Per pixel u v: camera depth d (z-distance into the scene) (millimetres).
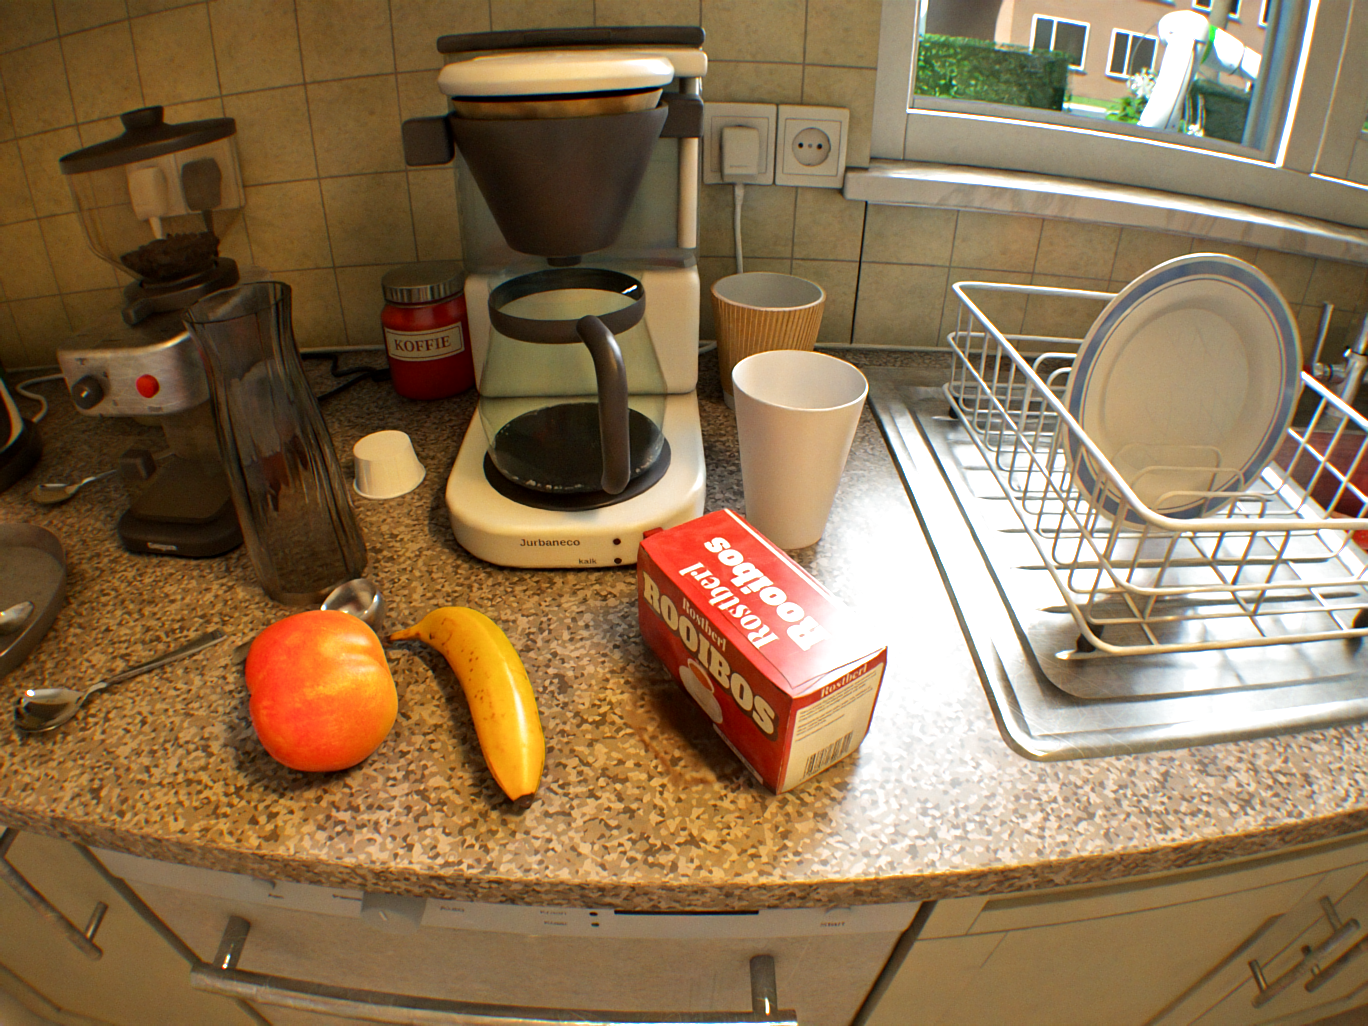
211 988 440
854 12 639
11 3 582
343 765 356
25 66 624
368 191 736
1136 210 715
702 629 384
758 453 499
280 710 331
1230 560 497
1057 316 811
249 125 689
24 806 337
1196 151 761
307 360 819
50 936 585
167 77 651
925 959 490
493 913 445
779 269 790
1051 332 823
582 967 503
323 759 342
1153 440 506
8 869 393
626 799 375
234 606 484
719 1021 445
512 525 499
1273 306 446
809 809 369
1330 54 672
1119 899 453
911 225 759
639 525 504
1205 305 457
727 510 449
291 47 647
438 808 366
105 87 649
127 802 349
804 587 393
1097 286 788
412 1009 443
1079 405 483
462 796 373
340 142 705
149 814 345
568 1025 442
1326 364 720
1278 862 448
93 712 398
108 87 650
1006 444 677
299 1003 440
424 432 680
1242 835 337
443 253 778
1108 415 498
